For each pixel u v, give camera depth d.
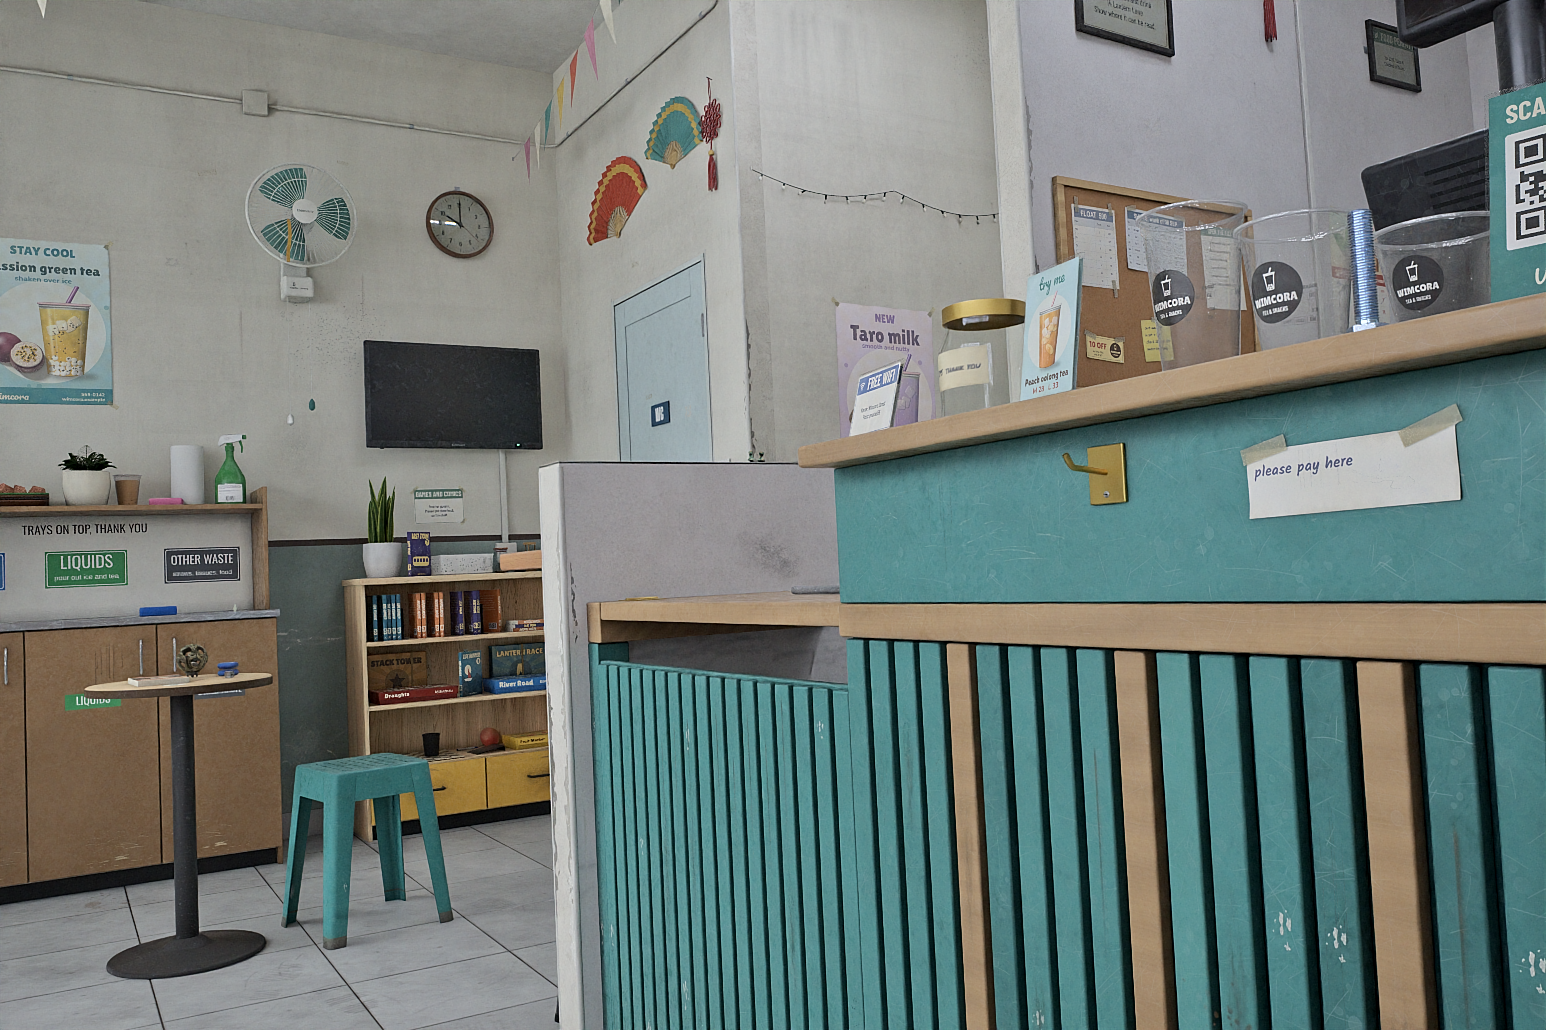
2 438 4.237
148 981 2.976
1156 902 0.996
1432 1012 0.805
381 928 3.353
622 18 4.763
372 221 4.957
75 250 4.392
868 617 1.333
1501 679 0.757
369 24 4.848
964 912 1.206
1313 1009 0.880
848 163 4.239
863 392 1.388
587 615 2.126
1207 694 0.949
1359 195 3.419
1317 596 0.867
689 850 1.783
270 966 3.055
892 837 1.307
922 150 4.416
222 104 4.688
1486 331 0.714
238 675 3.321
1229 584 0.931
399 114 5.045
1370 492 0.830
